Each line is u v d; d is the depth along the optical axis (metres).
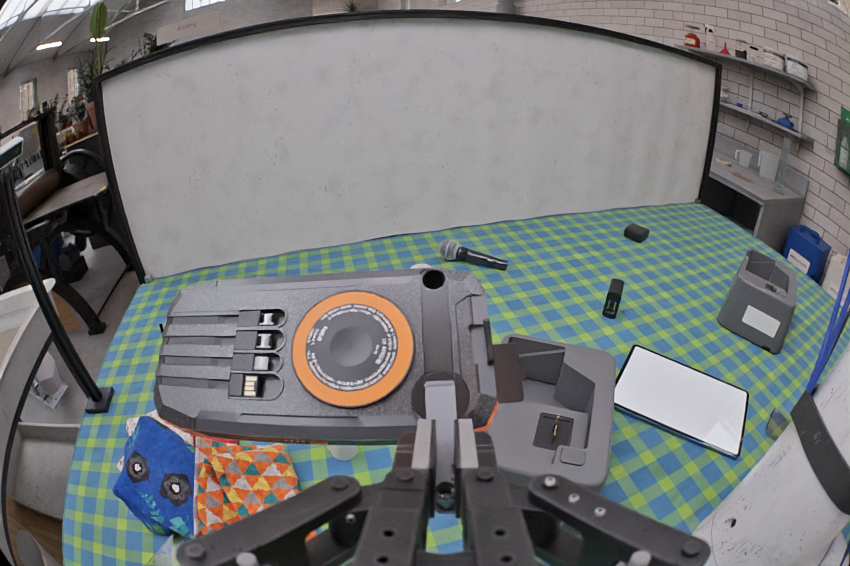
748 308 0.630
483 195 1.060
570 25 0.839
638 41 0.893
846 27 0.549
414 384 0.175
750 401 0.513
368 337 0.184
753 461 0.412
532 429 0.427
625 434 0.506
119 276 2.645
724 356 0.616
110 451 0.447
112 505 0.365
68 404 1.462
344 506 0.095
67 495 0.342
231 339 0.189
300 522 0.084
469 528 0.086
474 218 1.090
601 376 0.458
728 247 0.995
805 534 0.094
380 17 0.732
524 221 1.120
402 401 0.171
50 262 1.660
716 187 2.115
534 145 1.022
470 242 1.013
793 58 1.191
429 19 0.781
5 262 2.069
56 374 1.435
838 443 0.101
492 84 0.905
